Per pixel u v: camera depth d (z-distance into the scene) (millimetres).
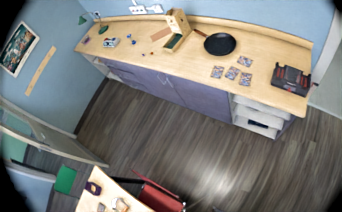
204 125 1848
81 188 1972
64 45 1790
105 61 1755
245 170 1497
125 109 2298
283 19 829
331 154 1169
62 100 2041
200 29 1236
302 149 1356
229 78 971
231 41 1079
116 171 1931
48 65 1677
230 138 1693
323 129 1328
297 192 1180
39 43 1438
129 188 1782
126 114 2255
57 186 1222
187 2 1141
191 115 1949
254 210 1273
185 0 1128
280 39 973
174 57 1184
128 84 2242
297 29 820
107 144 2149
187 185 1615
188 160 1734
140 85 1971
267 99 845
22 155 2704
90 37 1857
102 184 1095
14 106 1321
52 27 1513
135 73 1633
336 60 1528
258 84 899
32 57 1416
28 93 1491
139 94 2329
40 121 1755
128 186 1797
